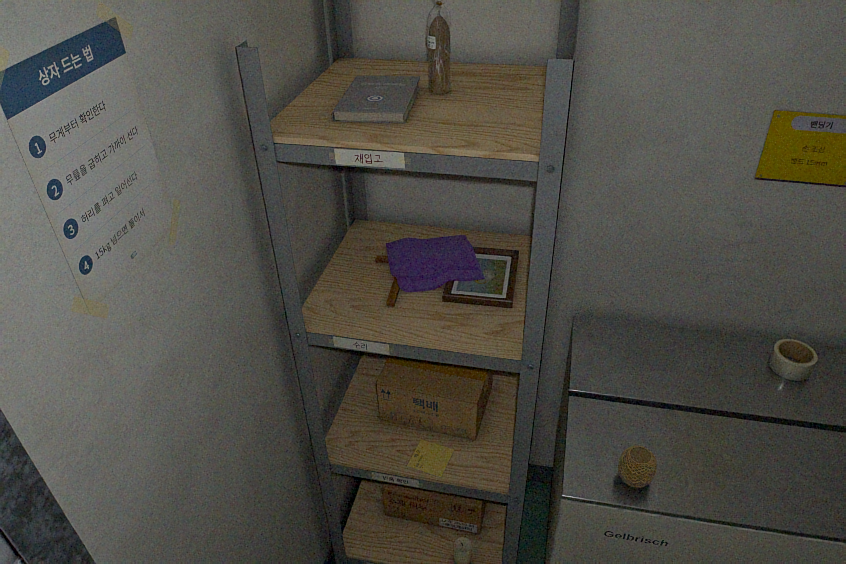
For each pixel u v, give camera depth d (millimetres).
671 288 1607
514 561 1648
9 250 650
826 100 1265
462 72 1316
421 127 1086
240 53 994
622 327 1645
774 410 1400
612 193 1494
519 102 1169
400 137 1054
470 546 1747
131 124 816
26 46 639
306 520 1662
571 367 1532
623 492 1244
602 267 1618
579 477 1277
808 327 1581
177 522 1035
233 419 1195
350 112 1107
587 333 1630
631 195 1486
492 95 1202
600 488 1254
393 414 1647
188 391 1028
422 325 1317
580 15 1283
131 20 791
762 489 1236
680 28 1253
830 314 1545
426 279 1437
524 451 1387
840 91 1249
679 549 1262
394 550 1839
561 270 1651
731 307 1599
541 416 1979
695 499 1225
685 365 1525
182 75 913
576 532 1303
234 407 1194
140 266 871
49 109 679
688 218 1486
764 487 1240
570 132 1432
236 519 1251
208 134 1001
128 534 905
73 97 711
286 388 1433
